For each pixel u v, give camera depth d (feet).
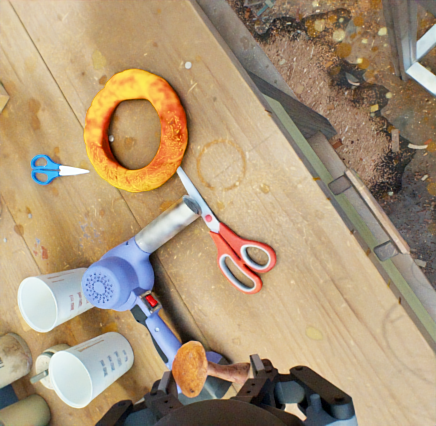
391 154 3.745
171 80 1.626
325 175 1.862
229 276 1.559
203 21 1.535
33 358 2.359
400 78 3.595
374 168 3.836
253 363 0.813
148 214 1.774
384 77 3.693
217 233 1.579
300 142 1.862
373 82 3.745
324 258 1.397
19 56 2.086
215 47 1.508
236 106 1.495
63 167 2.000
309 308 1.449
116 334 1.943
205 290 1.671
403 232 3.777
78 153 1.951
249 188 1.511
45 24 1.958
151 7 1.631
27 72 2.069
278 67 4.160
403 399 1.322
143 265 1.649
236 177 1.533
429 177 3.610
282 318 1.509
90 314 2.052
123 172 1.709
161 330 1.591
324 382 0.643
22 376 2.365
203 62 1.541
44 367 2.079
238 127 1.502
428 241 3.679
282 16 4.098
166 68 1.631
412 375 1.298
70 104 1.938
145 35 1.663
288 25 4.079
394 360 1.321
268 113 1.455
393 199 3.785
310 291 1.438
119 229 1.874
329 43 3.900
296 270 1.456
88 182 1.941
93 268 1.557
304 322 1.466
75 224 2.024
